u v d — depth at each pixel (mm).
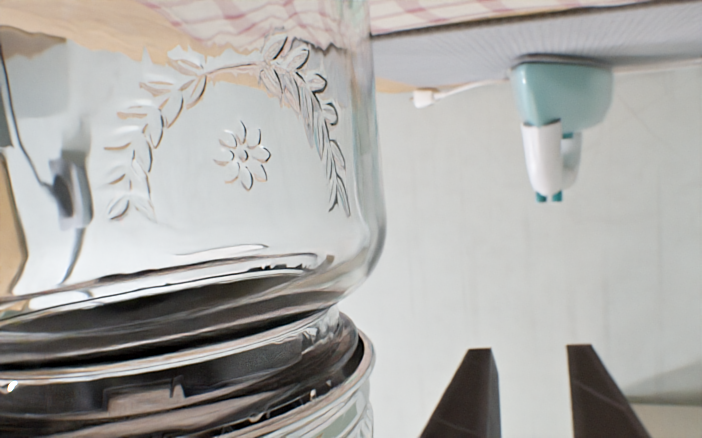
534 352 1178
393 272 1226
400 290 1228
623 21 443
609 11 405
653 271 1102
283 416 90
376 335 1256
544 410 1190
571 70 654
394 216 1208
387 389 1267
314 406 93
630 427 58
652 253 1098
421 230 1199
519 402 1201
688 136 1055
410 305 1227
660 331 1114
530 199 1137
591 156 1099
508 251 1162
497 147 1138
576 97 676
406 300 1228
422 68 662
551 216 1132
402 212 1203
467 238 1178
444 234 1188
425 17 392
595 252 1122
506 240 1160
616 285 1122
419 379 1246
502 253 1165
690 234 1077
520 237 1152
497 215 1157
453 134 1155
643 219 1093
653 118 1064
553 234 1136
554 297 1153
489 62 656
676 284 1095
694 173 1061
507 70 683
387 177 1200
